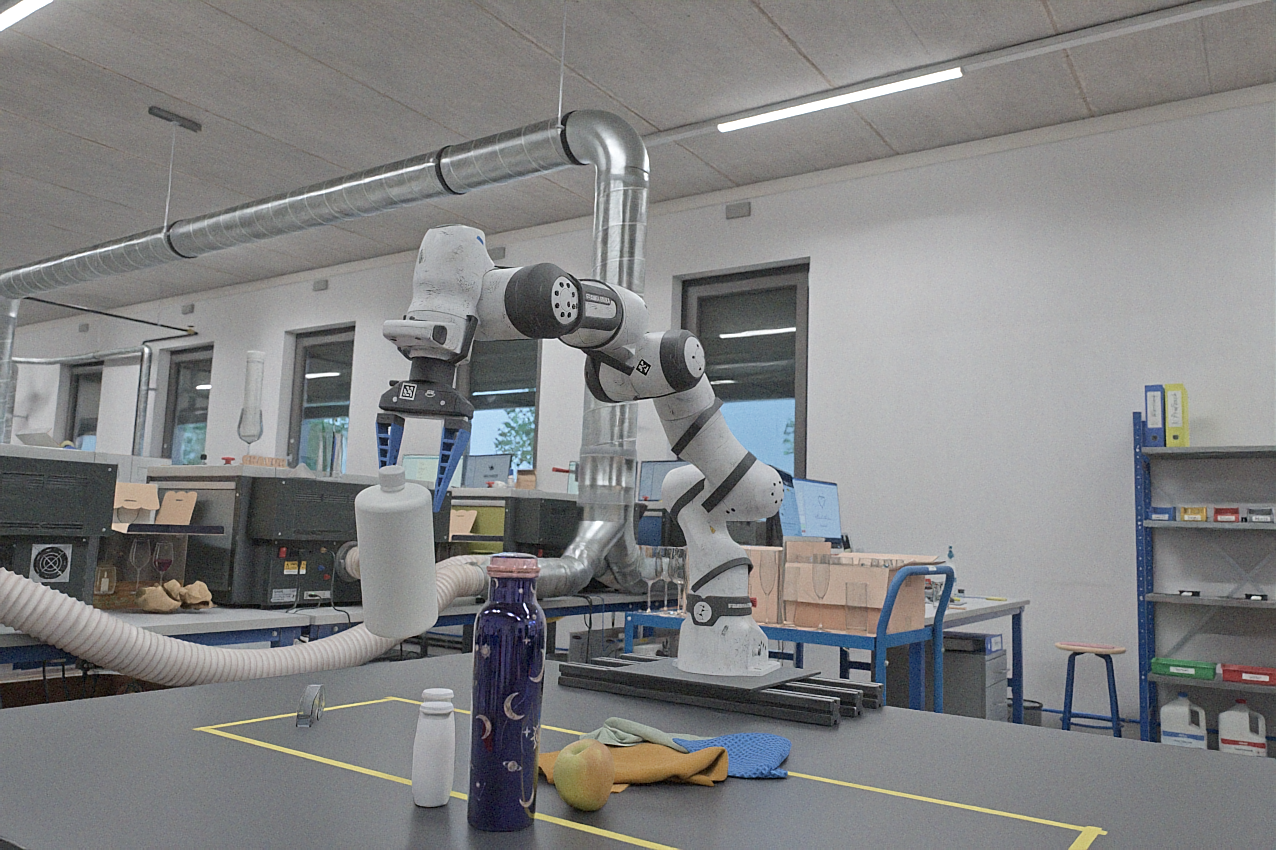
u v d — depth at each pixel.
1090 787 1.186
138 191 7.169
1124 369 5.135
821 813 1.032
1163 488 4.967
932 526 5.614
